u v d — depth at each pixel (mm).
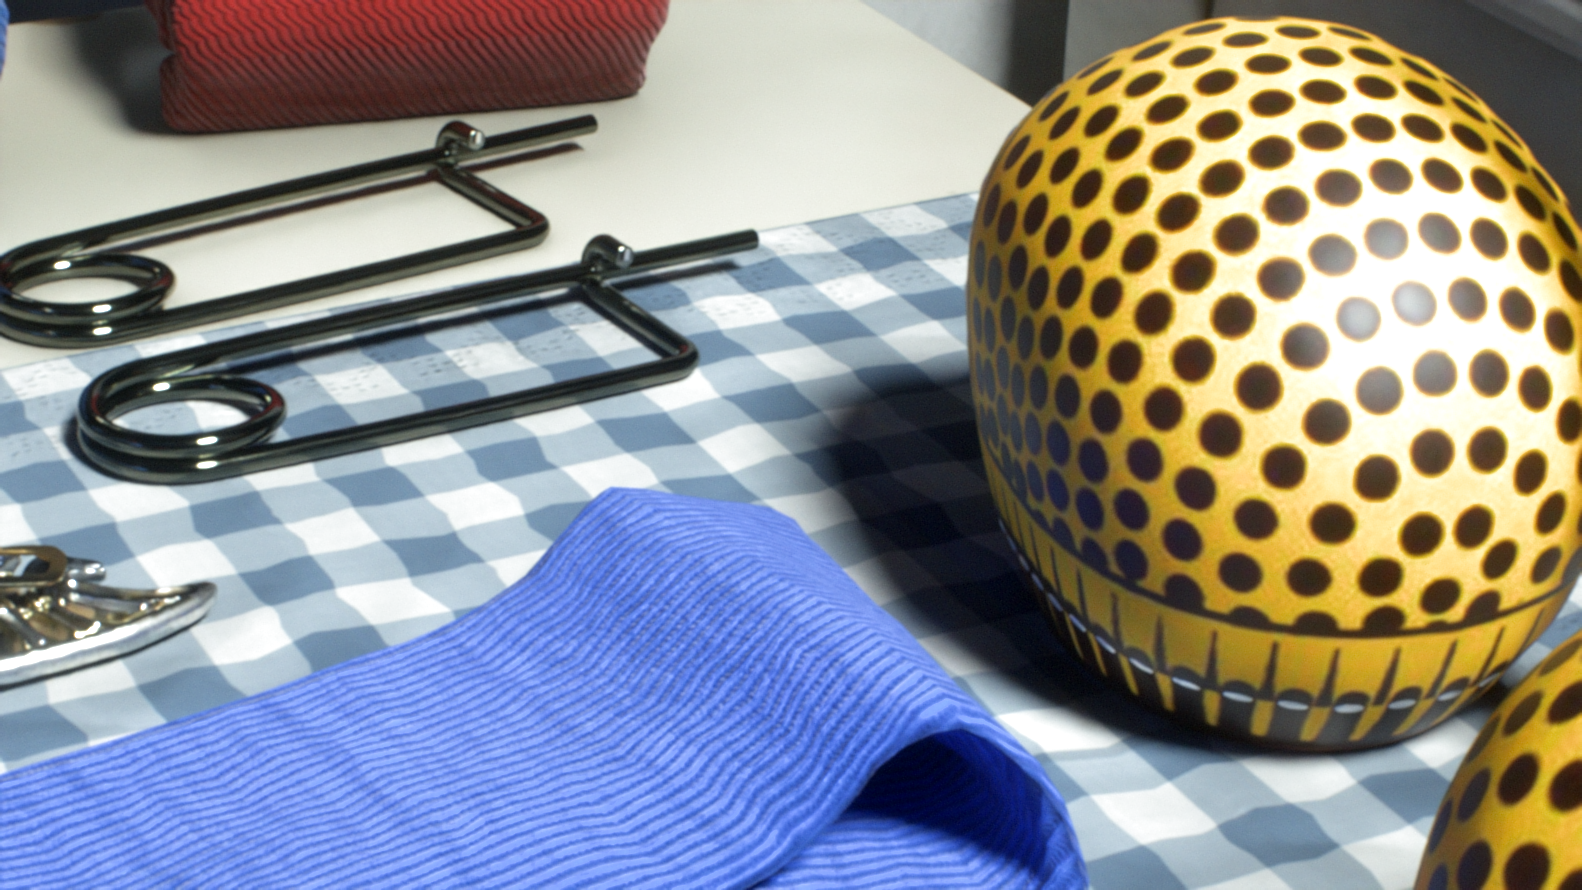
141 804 354
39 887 340
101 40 572
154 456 423
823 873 346
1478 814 276
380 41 519
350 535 415
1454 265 350
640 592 374
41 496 423
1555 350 353
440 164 514
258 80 520
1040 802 338
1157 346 352
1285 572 351
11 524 416
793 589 362
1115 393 356
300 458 430
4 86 552
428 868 336
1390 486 347
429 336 468
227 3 509
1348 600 352
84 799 355
